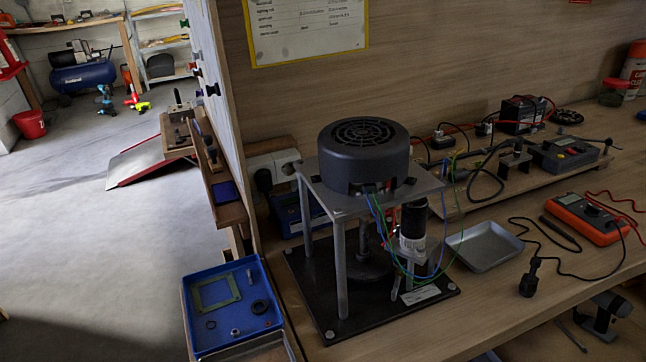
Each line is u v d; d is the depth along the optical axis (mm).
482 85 1205
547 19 1184
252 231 784
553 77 1310
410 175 628
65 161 3276
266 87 948
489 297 691
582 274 717
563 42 1254
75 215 2575
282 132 1019
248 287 743
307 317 680
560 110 1317
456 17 1059
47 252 2259
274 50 687
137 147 3253
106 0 4518
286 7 662
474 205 874
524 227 843
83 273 2093
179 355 1640
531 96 1168
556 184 974
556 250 777
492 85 1221
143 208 2601
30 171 3163
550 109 1369
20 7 4260
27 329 1790
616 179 975
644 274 1570
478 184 943
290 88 973
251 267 788
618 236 772
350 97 1049
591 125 1245
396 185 596
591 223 789
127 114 4122
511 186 927
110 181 2907
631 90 1379
